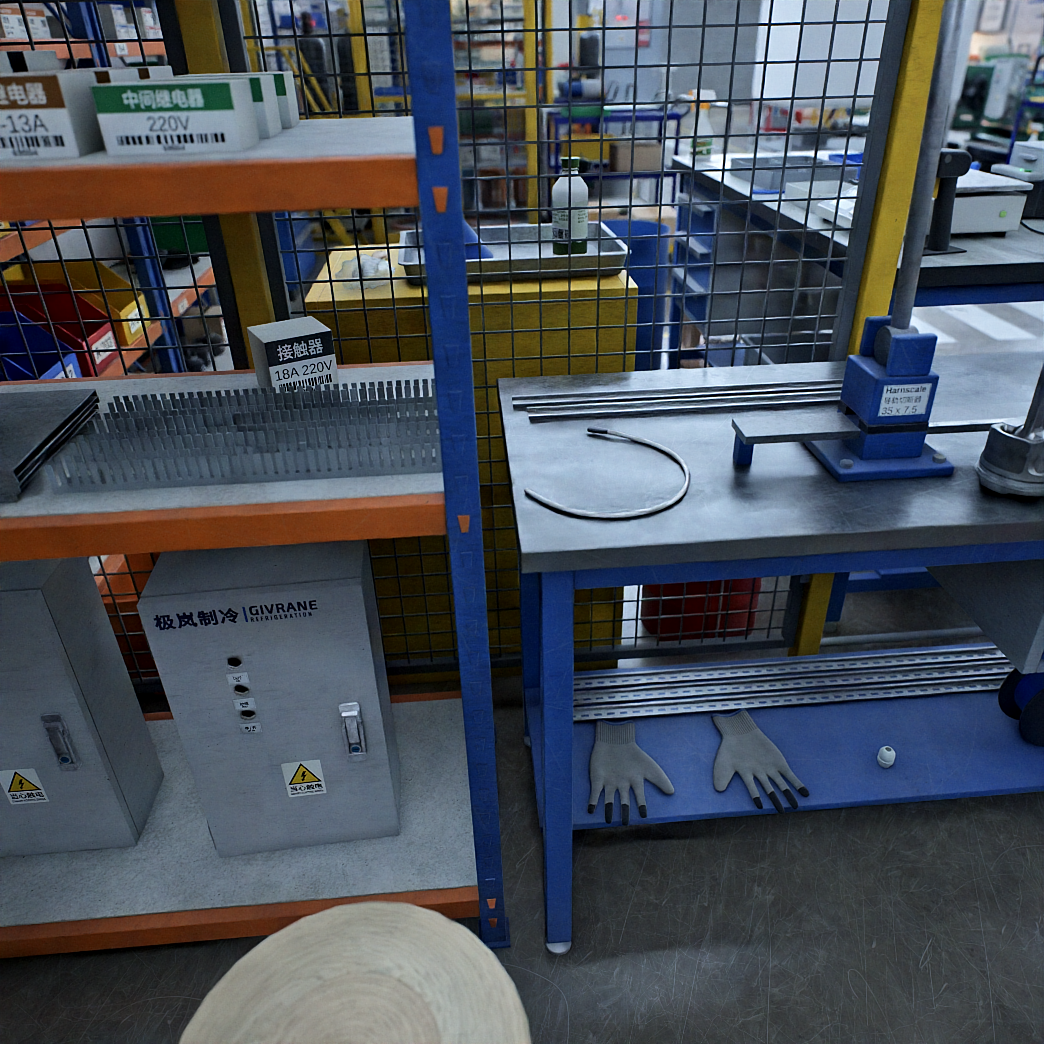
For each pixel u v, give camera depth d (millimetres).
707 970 1308
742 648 1827
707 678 1649
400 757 1554
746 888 1432
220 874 1343
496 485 1581
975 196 1710
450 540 949
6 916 1286
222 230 1285
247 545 934
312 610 1144
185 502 937
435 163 744
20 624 1147
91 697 1268
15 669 1186
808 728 1533
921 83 1258
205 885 1325
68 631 1210
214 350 3590
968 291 1629
